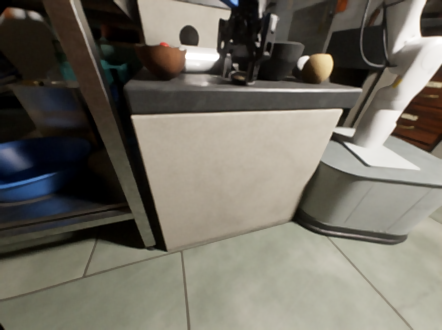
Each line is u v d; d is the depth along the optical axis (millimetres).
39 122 592
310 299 482
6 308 429
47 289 468
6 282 477
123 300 454
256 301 468
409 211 551
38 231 399
